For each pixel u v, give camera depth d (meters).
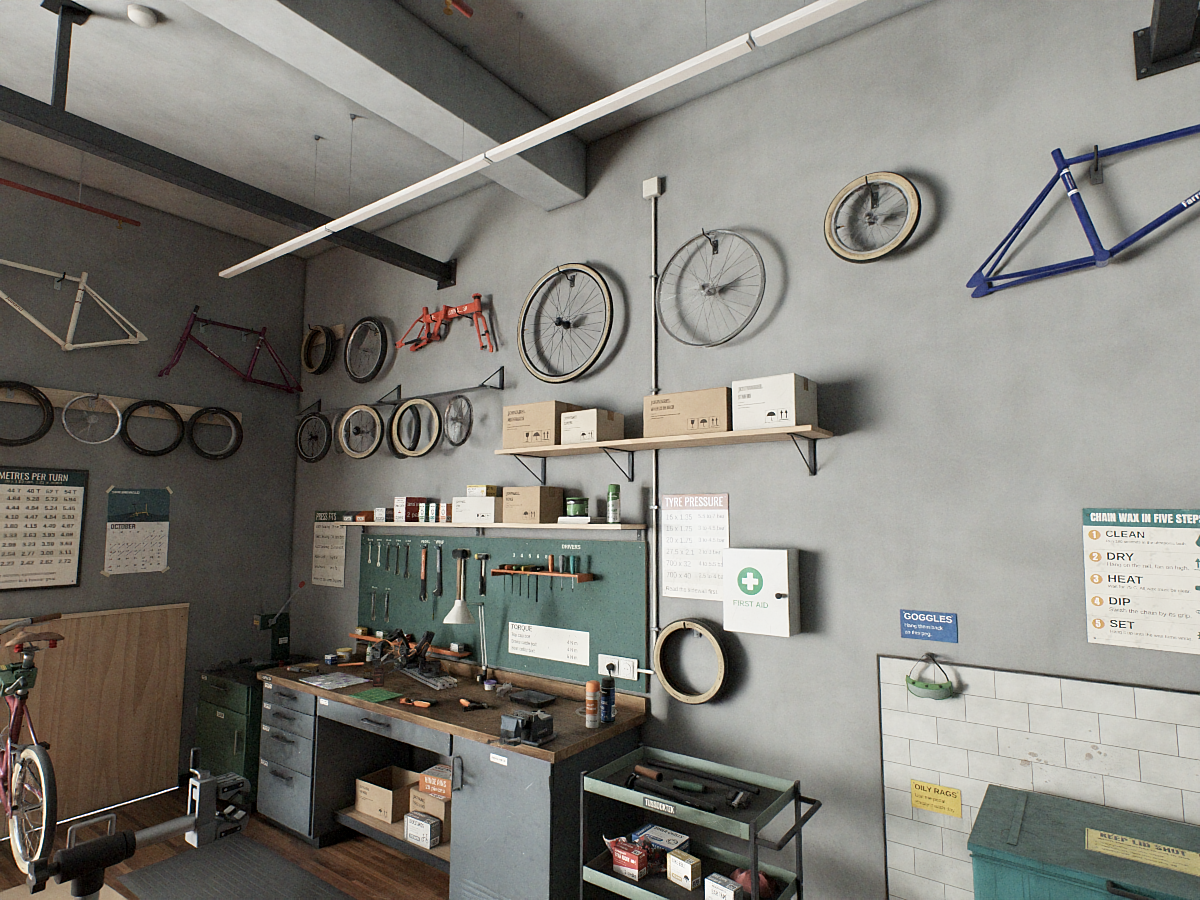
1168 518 2.191
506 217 4.172
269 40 2.548
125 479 4.421
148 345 4.574
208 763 4.401
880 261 2.804
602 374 3.624
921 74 2.769
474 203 4.362
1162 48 2.238
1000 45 2.604
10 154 3.972
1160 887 1.690
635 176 3.602
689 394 2.966
